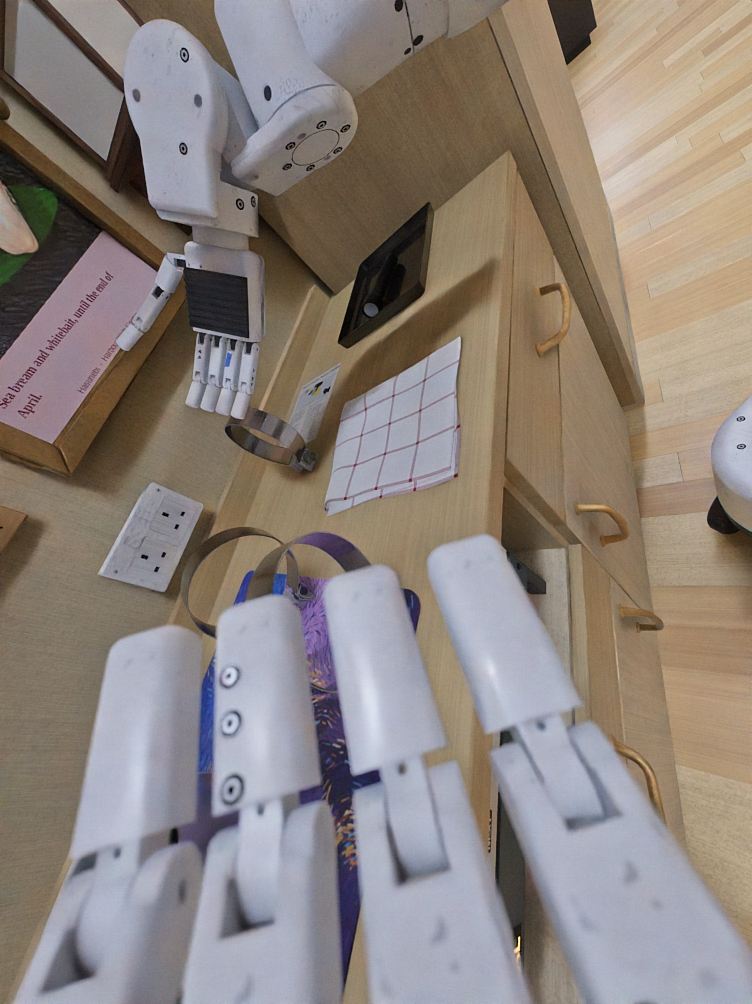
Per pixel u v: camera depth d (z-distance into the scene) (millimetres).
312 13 247
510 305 453
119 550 497
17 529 443
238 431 555
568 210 685
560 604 476
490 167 615
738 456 611
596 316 852
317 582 418
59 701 454
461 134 619
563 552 503
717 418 986
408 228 720
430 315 526
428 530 342
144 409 584
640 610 576
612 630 537
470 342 430
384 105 606
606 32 2435
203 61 255
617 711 483
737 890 640
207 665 510
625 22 2319
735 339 1044
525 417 423
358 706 52
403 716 50
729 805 687
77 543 494
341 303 839
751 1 1622
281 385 760
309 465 553
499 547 64
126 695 58
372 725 50
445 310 503
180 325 652
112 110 513
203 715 455
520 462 386
